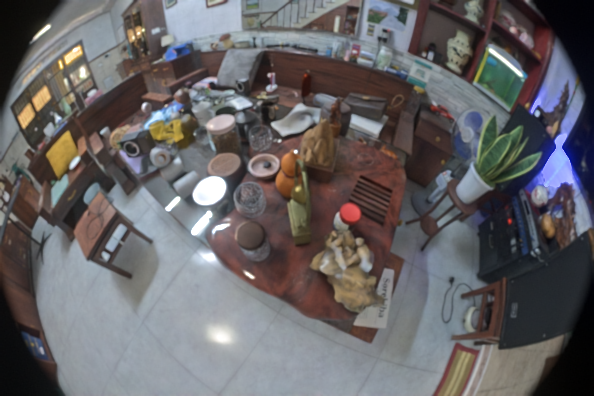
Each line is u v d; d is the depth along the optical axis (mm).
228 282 872
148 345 579
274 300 834
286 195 405
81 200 1082
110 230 624
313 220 402
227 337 701
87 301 590
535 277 264
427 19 684
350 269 266
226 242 363
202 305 783
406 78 887
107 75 2454
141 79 1140
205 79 1632
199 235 451
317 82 1232
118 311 643
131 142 536
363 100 983
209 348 652
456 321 692
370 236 382
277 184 405
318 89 1276
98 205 649
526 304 248
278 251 358
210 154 638
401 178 490
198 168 595
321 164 428
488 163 492
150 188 536
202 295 814
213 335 697
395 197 448
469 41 535
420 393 453
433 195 1082
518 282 371
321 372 616
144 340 590
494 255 719
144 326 642
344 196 443
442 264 932
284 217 404
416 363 587
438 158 1051
